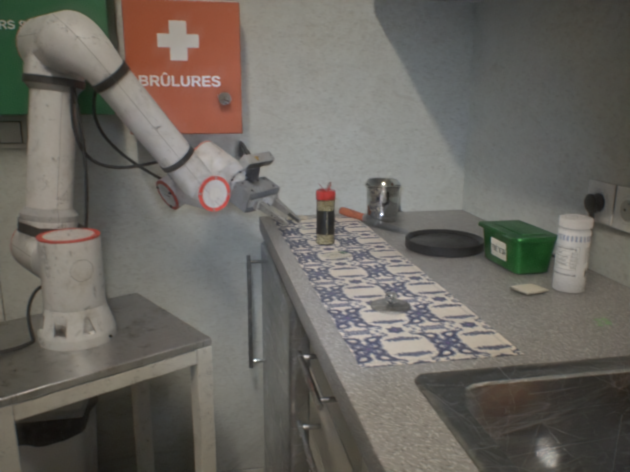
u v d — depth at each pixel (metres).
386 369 0.800
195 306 1.787
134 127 1.208
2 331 1.252
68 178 1.257
